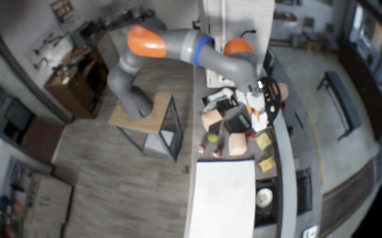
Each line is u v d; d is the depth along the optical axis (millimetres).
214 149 803
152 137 1762
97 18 3123
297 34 2348
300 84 1964
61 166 1936
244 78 442
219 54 449
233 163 714
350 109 895
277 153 649
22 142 2471
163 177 1638
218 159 758
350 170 628
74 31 2436
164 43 515
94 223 1292
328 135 1228
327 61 2076
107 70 2934
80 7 2578
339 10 1292
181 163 1713
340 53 1858
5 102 2364
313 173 483
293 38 2469
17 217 601
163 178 1630
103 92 2893
